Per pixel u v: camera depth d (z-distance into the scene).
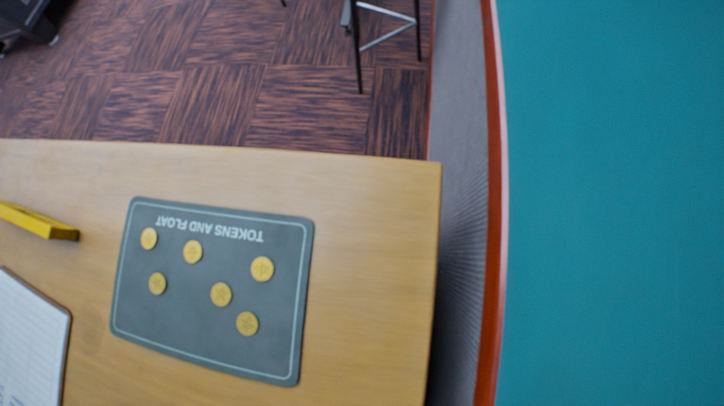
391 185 0.284
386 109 1.299
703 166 0.068
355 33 0.955
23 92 1.425
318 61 1.371
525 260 0.200
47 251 0.265
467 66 0.465
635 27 0.097
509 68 0.262
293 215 0.278
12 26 1.178
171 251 0.265
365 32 1.415
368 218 0.277
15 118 1.368
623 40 0.105
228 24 1.460
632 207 0.101
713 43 0.061
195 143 1.272
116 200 0.282
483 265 0.300
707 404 0.052
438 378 0.447
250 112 1.306
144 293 0.254
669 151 0.083
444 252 0.550
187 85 1.359
